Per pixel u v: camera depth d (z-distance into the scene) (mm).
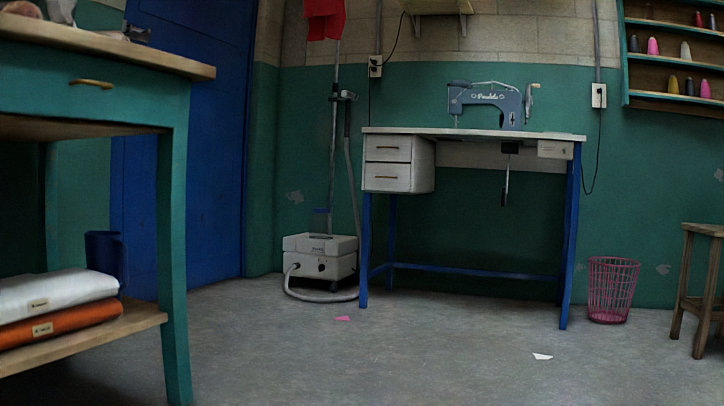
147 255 1855
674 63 1855
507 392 1236
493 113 2267
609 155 2093
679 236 1995
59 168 1331
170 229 1006
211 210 2260
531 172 2229
